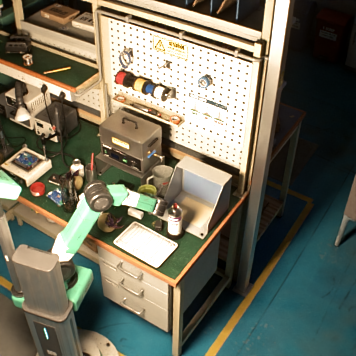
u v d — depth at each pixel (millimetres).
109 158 2831
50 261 2088
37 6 3568
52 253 2118
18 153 2935
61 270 2298
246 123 2535
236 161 2783
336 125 4609
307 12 5222
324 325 3129
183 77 2587
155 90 2634
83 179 2883
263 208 3591
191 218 2680
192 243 2569
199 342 3041
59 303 2207
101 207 2178
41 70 2863
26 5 3481
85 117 3271
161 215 2361
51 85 2820
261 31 2340
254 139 2626
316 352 2993
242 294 3289
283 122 3180
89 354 2789
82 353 2581
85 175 2906
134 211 2673
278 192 3975
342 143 4425
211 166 2648
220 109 2571
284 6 2098
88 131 3192
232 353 2989
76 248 2271
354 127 4596
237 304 3241
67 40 2965
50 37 3029
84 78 2806
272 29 2190
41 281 2110
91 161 2992
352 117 4706
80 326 3099
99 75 2872
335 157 4288
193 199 2780
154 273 2439
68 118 3104
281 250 3563
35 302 2236
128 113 2784
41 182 2858
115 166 2786
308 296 3287
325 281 3374
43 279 2095
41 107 3167
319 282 3368
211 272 3023
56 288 2142
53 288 2130
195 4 2453
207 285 3344
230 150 2763
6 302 3198
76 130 3197
